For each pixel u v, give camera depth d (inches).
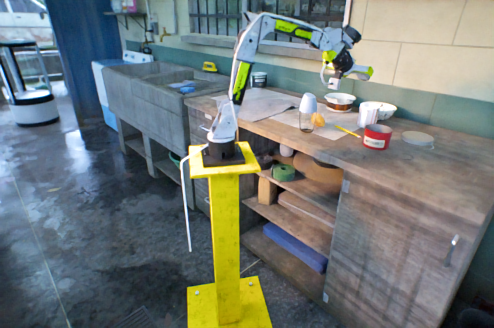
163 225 78.35
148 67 113.78
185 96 69.10
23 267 65.44
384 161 39.60
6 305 57.27
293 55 67.88
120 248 70.61
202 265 66.15
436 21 48.26
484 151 42.74
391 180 35.35
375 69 57.71
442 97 50.73
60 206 85.52
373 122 50.19
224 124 37.22
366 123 50.30
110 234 74.99
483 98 46.73
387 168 37.83
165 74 94.02
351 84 62.36
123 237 74.04
